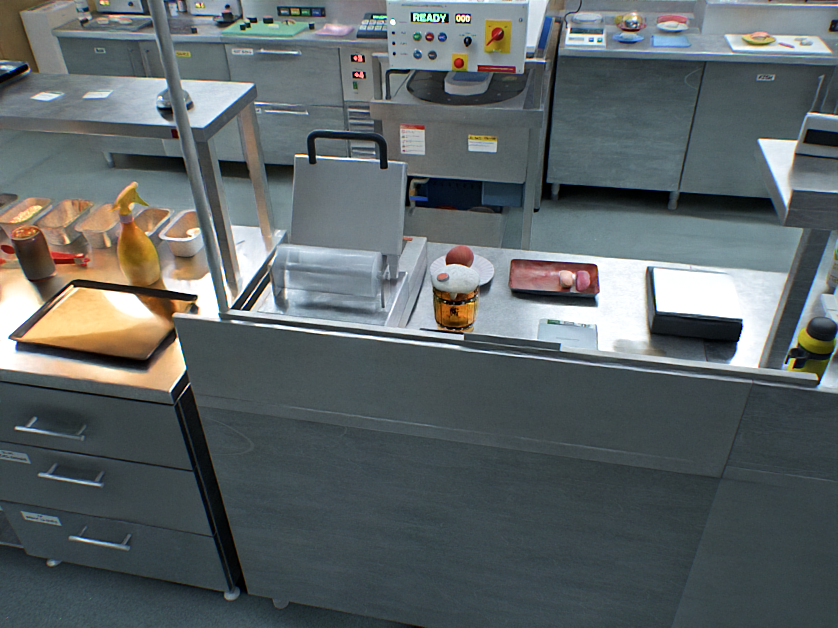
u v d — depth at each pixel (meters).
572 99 3.587
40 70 5.619
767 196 3.664
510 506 1.492
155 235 1.962
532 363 1.258
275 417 1.486
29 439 1.711
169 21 4.031
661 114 3.538
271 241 2.001
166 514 1.773
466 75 3.173
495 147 2.999
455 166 3.087
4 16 5.275
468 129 2.978
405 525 1.604
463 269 1.591
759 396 1.197
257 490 1.645
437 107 2.948
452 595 1.722
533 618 1.707
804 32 3.457
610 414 1.288
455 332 1.572
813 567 1.407
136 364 1.577
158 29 1.062
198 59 3.887
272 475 1.601
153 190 4.223
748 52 3.288
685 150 3.616
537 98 2.864
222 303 1.353
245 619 1.999
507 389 1.305
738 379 1.191
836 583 1.419
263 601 2.042
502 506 1.497
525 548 1.561
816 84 3.314
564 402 1.295
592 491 1.415
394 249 1.557
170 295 1.778
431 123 2.997
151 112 1.657
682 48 3.377
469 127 2.972
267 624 1.985
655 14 3.893
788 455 1.256
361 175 1.551
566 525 1.489
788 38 3.411
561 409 1.306
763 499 1.331
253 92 1.801
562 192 4.072
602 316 1.678
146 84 1.822
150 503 1.760
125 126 1.615
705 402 1.228
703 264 3.422
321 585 1.819
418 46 2.824
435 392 1.347
